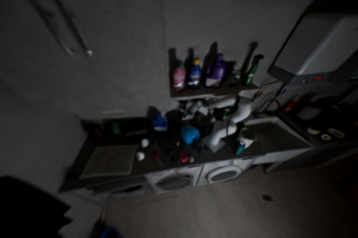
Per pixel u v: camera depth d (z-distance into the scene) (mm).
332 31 849
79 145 1266
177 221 1552
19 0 525
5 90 774
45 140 950
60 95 804
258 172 1991
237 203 1693
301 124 1550
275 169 1916
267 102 1644
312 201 1755
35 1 531
